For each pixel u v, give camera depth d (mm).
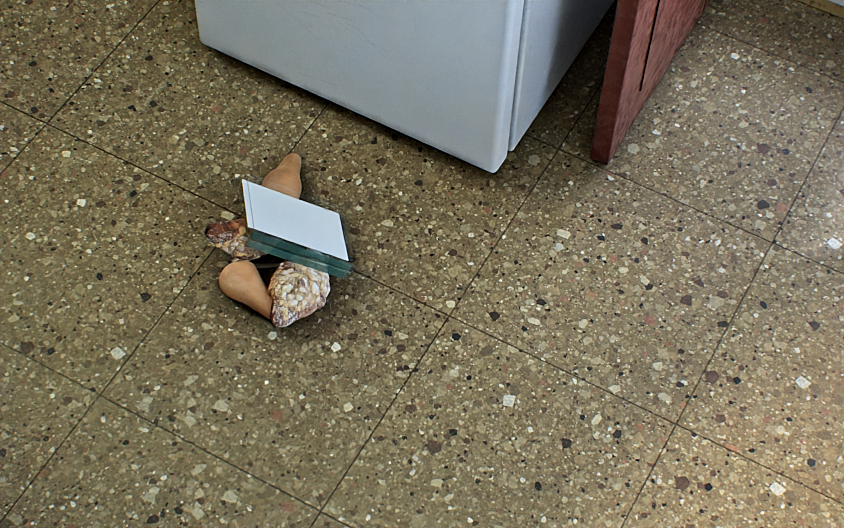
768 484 2395
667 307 2575
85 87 2813
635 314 2566
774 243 2655
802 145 2779
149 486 2367
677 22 2743
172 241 2626
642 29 2511
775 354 2529
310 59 2687
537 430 2439
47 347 2502
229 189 2691
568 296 2583
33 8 2919
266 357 2501
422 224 2659
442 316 2554
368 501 2362
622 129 2715
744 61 2889
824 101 2839
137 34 2889
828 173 2744
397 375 2489
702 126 2798
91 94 2804
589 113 2808
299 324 2538
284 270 2515
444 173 2722
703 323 2559
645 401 2473
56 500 2350
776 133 2793
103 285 2572
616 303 2577
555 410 2460
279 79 2835
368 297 2572
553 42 2640
